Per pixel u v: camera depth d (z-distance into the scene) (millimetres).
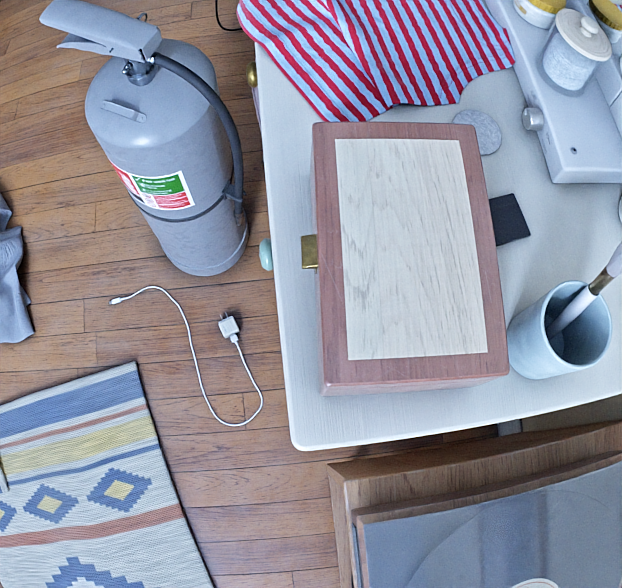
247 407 1205
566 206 528
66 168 1351
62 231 1304
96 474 1147
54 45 1473
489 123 545
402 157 434
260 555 1118
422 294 405
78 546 1095
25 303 1249
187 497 1149
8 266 1248
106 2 1520
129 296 1260
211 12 1495
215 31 1473
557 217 524
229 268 1286
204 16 1490
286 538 1130
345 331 398
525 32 547
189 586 1081
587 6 503
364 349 394
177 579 1087
